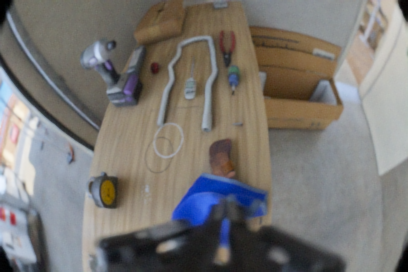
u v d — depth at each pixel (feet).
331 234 2.234
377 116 2.283
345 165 2.802
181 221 0.253
